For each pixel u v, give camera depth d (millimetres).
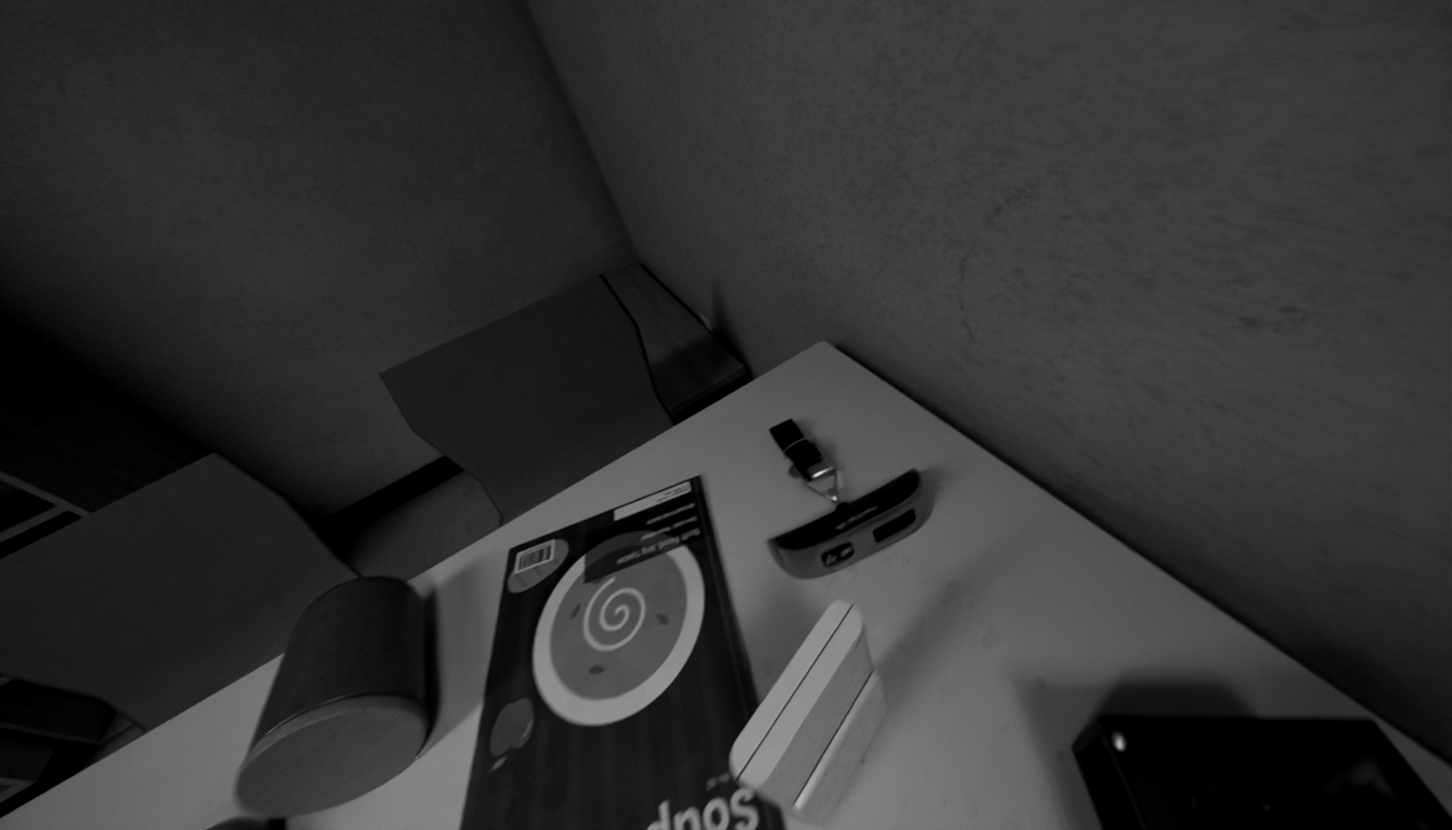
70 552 629
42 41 911
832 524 348
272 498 703
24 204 997
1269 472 235
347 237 1275
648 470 492
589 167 1466
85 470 1059
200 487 667
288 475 1504
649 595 381
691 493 448
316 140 1154
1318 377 199
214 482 671
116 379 1201
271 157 1133
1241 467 245
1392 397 183
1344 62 154
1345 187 167
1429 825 166
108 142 1008
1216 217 202
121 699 702
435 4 1133
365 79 1141
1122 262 245
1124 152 220
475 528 1526
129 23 946
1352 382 191
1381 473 197
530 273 1541
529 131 1347
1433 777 210
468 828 295
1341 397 196
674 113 686
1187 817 181
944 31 267
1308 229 180
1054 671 275
